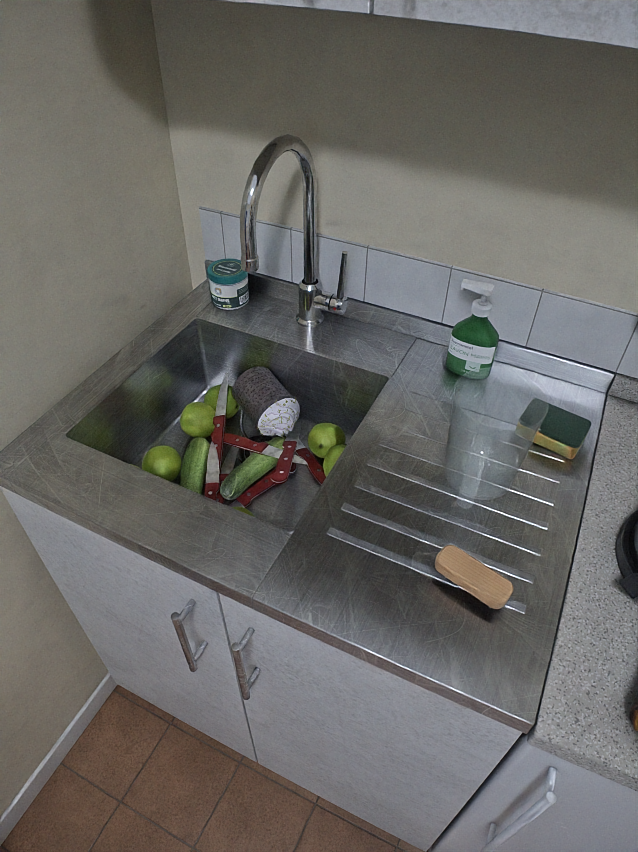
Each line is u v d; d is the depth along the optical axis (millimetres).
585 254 859
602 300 891
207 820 1282
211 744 1400
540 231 867
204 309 1134
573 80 724
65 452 862
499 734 662
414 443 885
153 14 911
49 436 885
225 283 1090
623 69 693
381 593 705
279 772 1246
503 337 1003
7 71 727
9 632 1074
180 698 1206
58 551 944
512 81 757
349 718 839
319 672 776
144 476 831
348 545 754
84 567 935
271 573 723
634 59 681
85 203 922
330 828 1275
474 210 892
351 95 862
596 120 742
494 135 810
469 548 752
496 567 731
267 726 1052
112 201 974
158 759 1372
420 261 981
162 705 1326
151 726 1426
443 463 855
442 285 992
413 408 938
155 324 1097
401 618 682
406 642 661
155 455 1005
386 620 680
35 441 877
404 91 825
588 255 858
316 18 812
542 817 768
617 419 929
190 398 1185
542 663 644
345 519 783
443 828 997
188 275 1241
